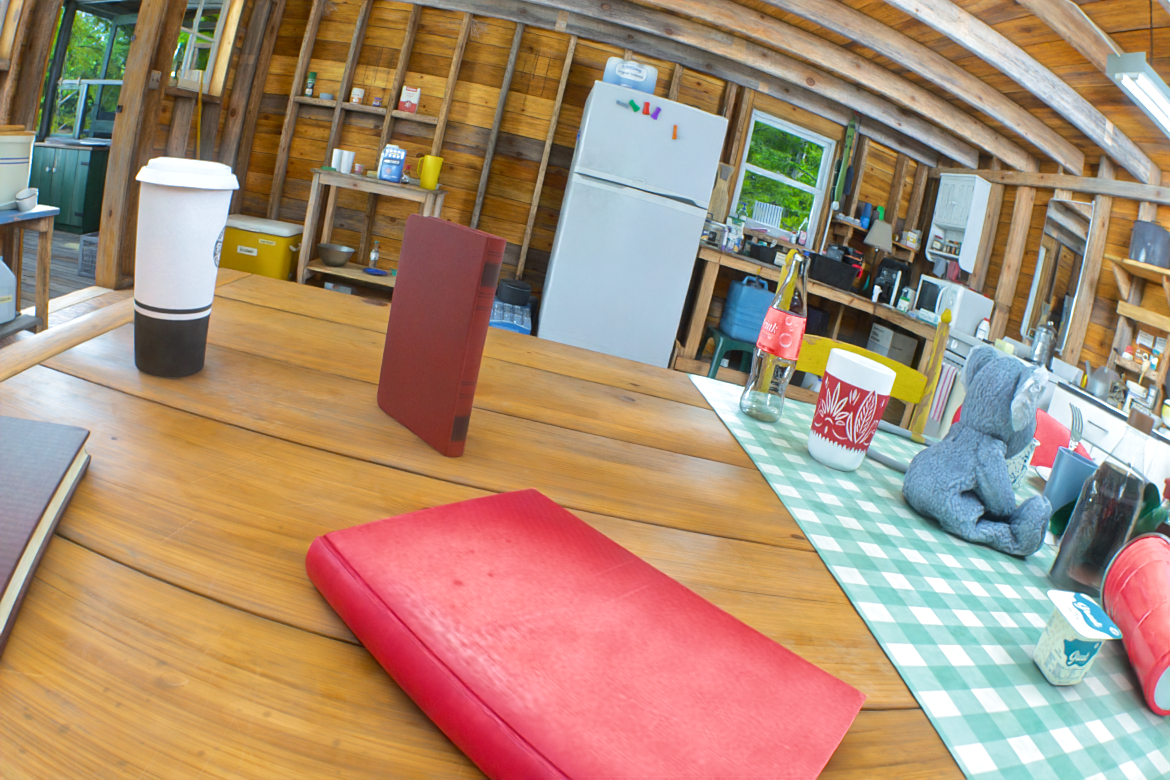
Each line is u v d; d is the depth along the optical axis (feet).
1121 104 6.110
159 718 0.608
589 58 14.582
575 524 1.215
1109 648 1.231
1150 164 7.067
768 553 1.497
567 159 15.283
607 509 1.531
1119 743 0.823
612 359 3.029
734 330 13.243
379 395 1.760
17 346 1.393
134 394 1.393
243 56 13.471
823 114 14.434
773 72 12.344
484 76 14.632
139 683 0.643
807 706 0.811
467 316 1.498
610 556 1.128
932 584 1.485
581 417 2.132
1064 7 4.675
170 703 0.638
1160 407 6.923
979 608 1.389
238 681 0.724
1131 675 1.090
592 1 11.870
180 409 1.407
